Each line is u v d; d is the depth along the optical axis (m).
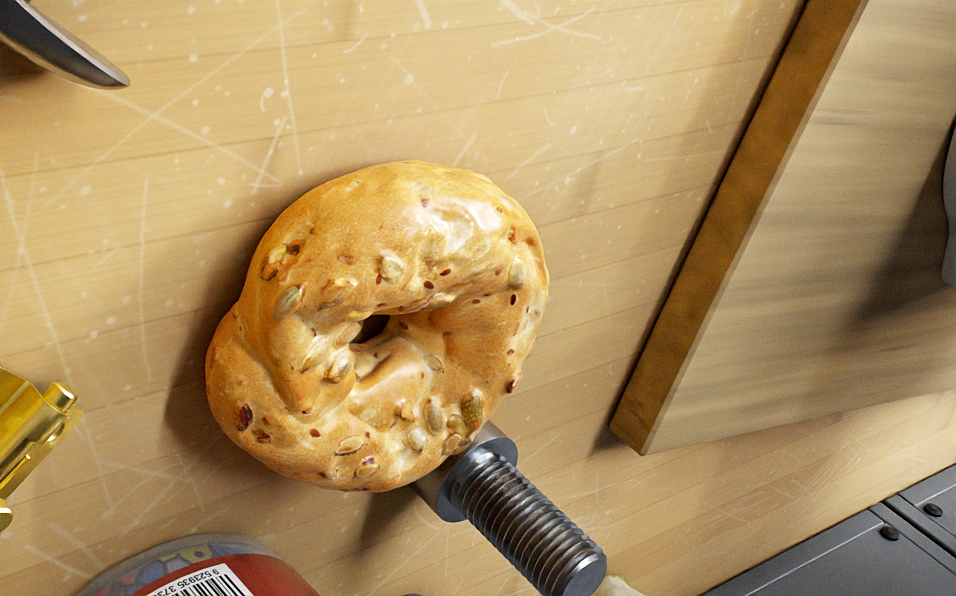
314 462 0.317
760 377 0.470
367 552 0.402
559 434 0.439
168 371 0.308
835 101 0.400
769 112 0.404
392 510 0.399
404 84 0.308
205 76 0.271
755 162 0.408
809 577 0.611
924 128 0.446
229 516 0.351
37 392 0.281
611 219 0.391
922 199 0.475
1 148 0.251
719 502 0.551
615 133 0.370
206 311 0.306
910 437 0.653
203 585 0.326
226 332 0.302
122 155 0.268
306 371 0.300
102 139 0.263
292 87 0.287
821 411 0.520
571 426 0.441
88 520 0.318
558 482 0.456
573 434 0.445
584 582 0.355
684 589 0.576
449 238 0.302
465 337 0.334
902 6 0.395
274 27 0.275
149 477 0.323
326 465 0.320
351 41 0.291
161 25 0.258
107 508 0.320
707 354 0.435
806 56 0.395
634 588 0.542
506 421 0.414
